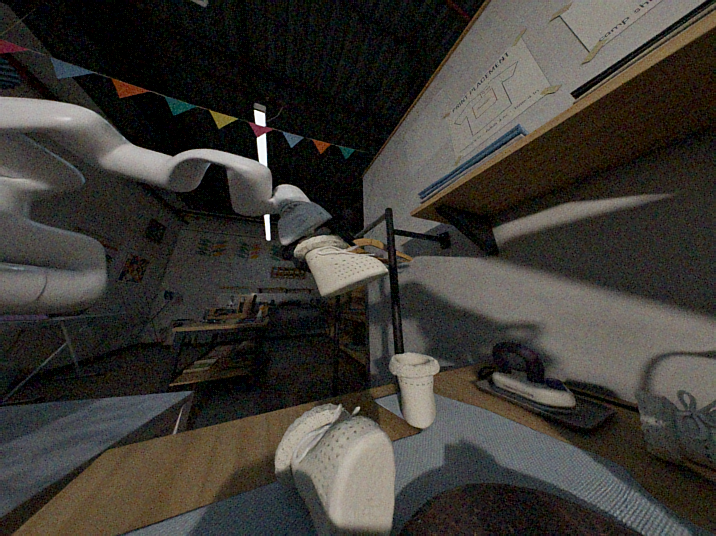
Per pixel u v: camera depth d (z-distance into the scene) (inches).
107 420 11.75
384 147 51.75
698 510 5.93
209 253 170.90
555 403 10.99
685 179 11.56
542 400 11.26
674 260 11.52
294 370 85.35
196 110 88.24
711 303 10.38
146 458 8.22
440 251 28.47
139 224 119.83
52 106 10.82
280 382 72.84
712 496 6.34
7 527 6.67
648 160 12.87
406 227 37.24
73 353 76.22
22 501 6.97
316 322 169.00
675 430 7.38
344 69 73.58
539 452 8.15
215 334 104.86
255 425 10.32
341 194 159.18
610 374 13.05
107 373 84.83
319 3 56.86
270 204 15.83
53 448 9.52
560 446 8.46
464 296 23.86
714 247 10.51
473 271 23.23
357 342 110.08
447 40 64.91
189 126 96.42
